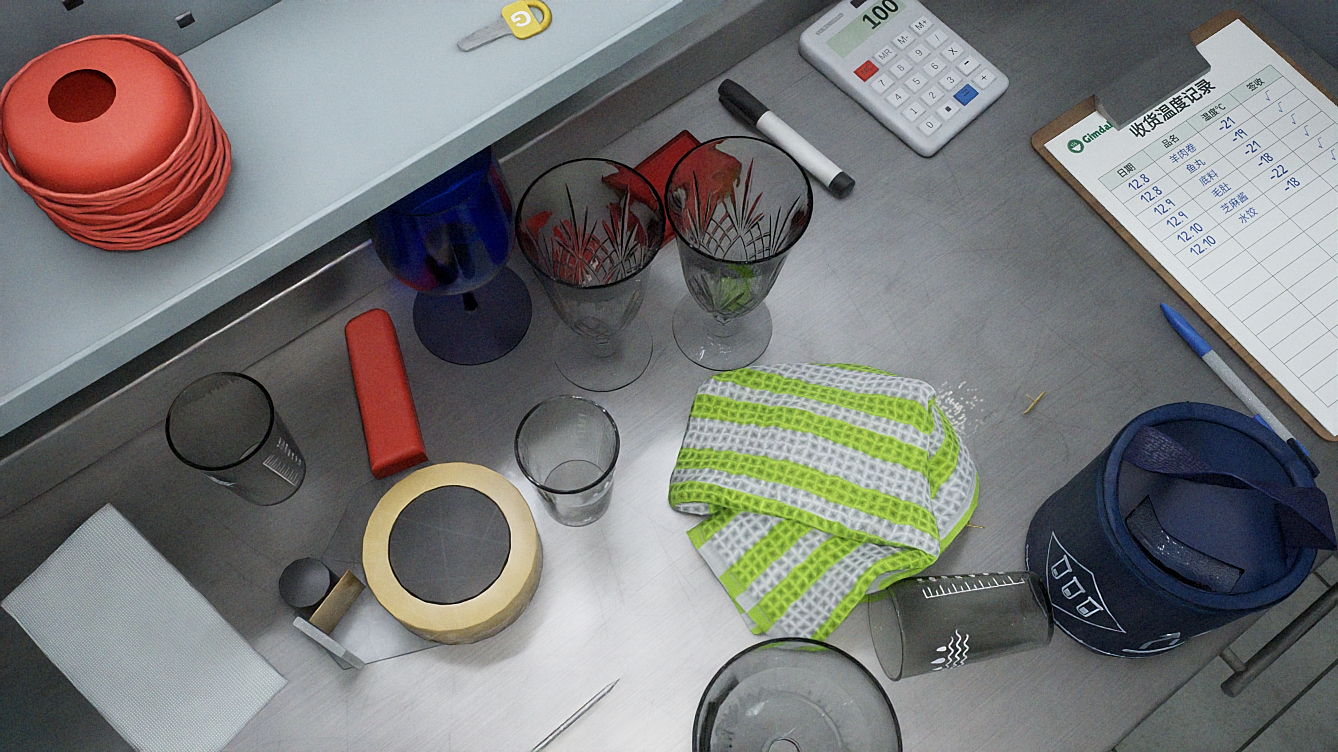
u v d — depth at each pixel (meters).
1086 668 0.762
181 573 0.779
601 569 0.783
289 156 0.575
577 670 0.757
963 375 0.842
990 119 0.928
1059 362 0.846
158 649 0.757
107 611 0.766
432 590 0.722
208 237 0.557
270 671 0.752
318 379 0.834
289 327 0.829
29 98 0.504
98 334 0.536
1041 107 0.933
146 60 0.515
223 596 0.773
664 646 0.763
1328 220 0.890
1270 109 0.929
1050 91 0.939
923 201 0.898
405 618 0.716
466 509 0.742
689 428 0.815
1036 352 0.849
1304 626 0.880
